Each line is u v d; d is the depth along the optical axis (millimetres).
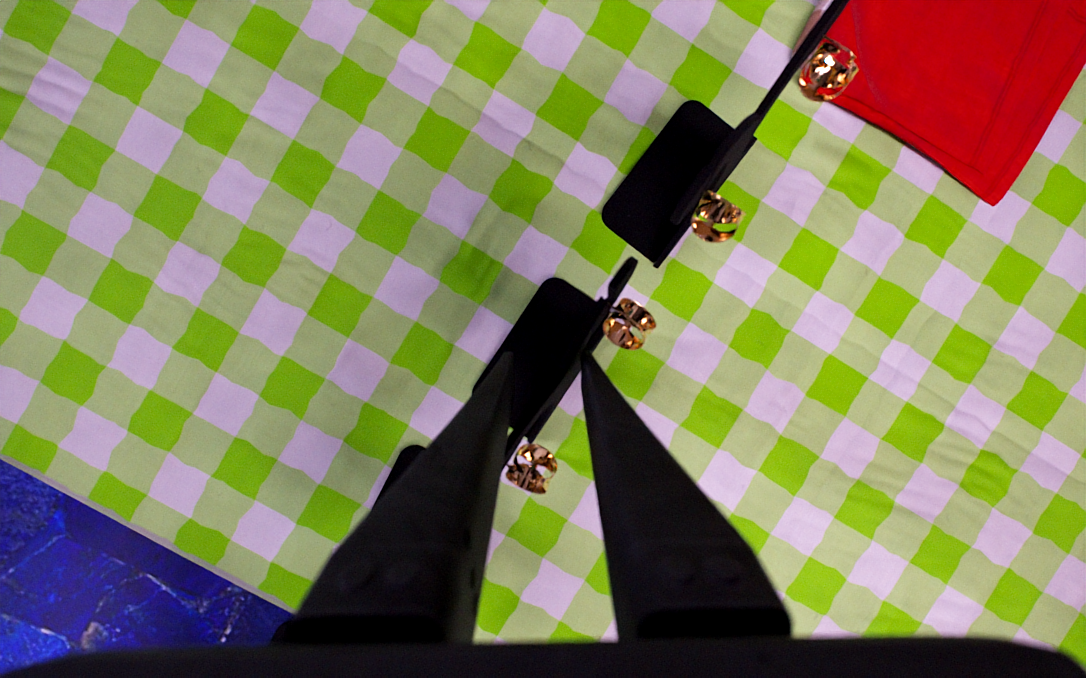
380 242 260
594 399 130
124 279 258
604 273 261
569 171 260
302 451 264
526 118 259
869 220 265
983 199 263
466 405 125
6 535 263
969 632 275
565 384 209
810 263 265
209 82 255
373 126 257
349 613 60
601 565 269
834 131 262
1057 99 261
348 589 64
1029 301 268
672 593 63
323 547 266
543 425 255
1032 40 254
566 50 258
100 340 259
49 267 257
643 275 263
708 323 265
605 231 262
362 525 77
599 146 260
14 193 255
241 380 261
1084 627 277
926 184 264
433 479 90
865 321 267
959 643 51
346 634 62
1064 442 272
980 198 265
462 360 263
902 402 269
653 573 66
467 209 260
